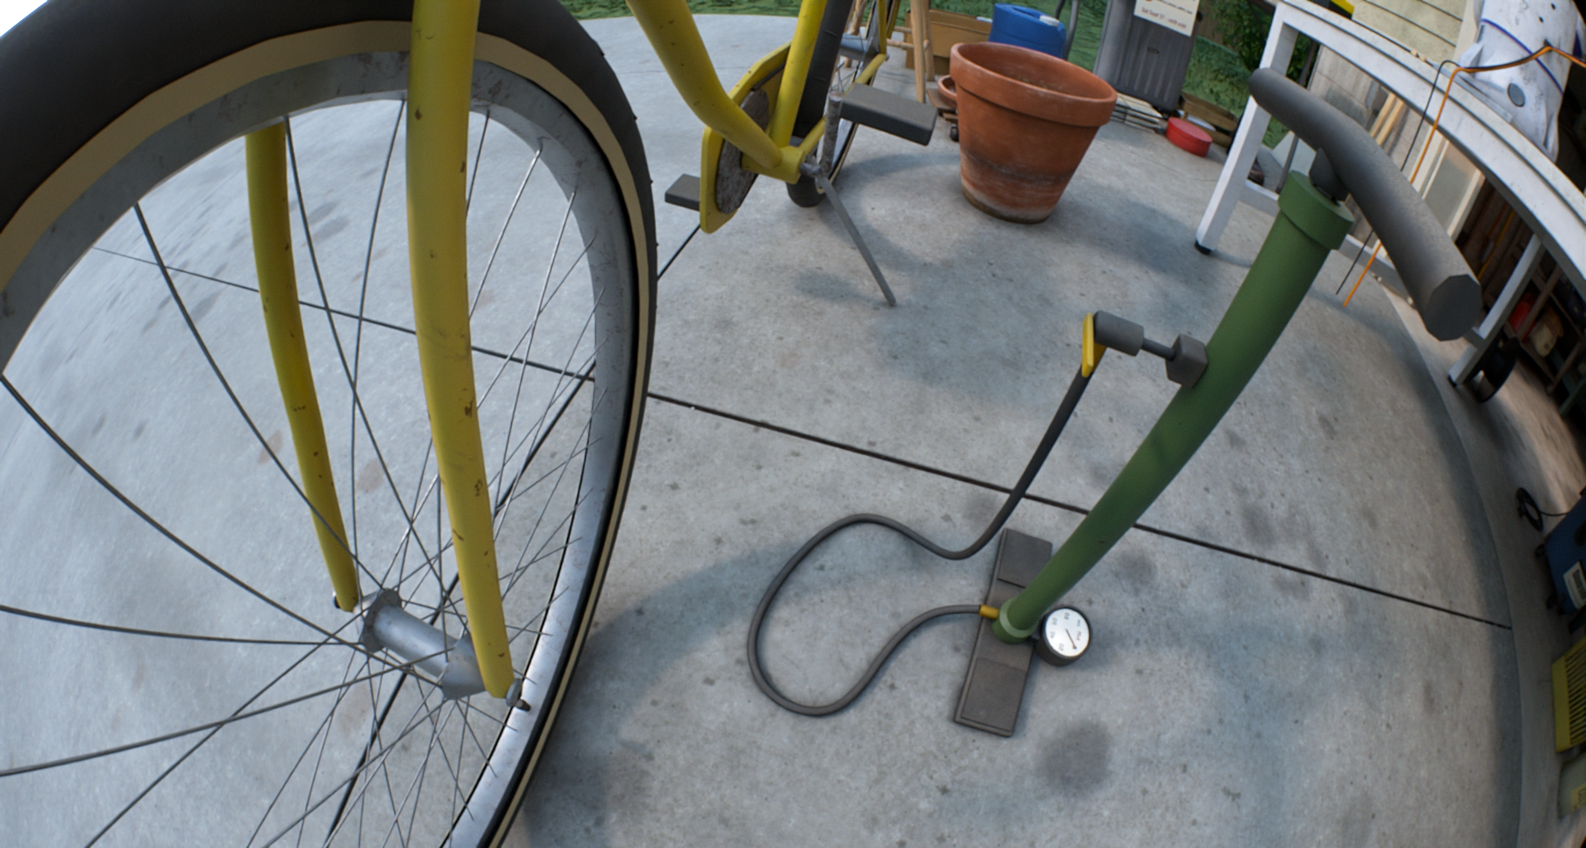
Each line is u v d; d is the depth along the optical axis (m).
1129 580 0.623
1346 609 0.544
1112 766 0.484
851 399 0.810
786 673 0.578
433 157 0.118
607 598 0.631
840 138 1.177
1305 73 1.116
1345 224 0.153
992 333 0.896
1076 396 0.325
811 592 0.636
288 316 0.168
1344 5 0.441
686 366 0.853
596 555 0.557
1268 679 0.510
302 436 0.199
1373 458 0.714
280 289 0.160
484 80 0.168
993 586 0.618
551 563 0.657
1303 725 0.457
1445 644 0.446
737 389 0.824
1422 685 0.422
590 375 0.847
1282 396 0.816
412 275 0.140
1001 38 1.403
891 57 1.898
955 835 0.460
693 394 0.819
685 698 0.561
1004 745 0.516
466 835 0.375
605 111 0.252
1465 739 0.317
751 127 0.497
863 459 0.747
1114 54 1.636
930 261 1.016
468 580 0.212
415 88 0.106
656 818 0.480
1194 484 0.705
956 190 1.195
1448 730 0.348
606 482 0.533
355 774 0.181
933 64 1.657
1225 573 0.613
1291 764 0.430
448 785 0.480
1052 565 0.465
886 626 0.608
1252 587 0.594
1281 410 0.794
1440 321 0.086
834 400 0.809
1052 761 0.498
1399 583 0.546
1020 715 0.535
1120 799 0.458
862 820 0.478
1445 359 0.938
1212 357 0.255
